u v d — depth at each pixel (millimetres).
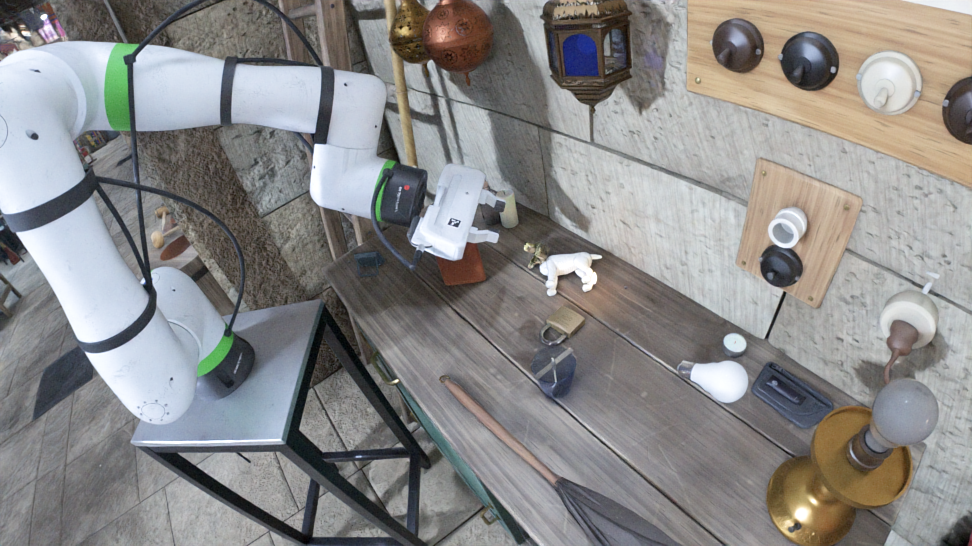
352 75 605
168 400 501
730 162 521
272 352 801
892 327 390
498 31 737
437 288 853
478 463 571
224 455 1565
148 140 998
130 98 422
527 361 687
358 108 607
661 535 399
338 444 1552
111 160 6686
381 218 694
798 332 557
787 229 468
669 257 712
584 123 712
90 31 772
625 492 503
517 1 652
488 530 1238
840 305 477
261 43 1085
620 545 408
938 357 380
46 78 304
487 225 980
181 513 1370
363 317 827
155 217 3694
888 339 381
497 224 977
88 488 1476
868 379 480
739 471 487
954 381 370
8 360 2384
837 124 368
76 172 348
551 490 525
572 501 470
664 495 495
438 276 879
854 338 477
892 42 281
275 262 1440
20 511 1385
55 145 314
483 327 757
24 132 279
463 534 1239
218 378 715
